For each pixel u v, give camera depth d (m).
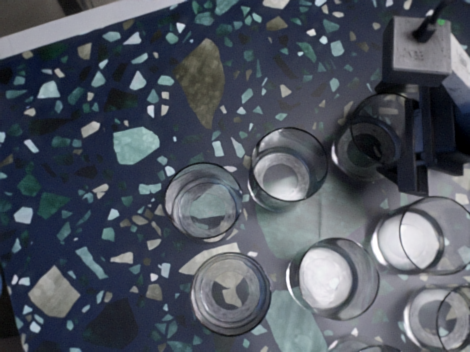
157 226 0.570
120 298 0.553
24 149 0.589
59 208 0.574
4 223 0.570
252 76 0.609
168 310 0.550
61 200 0.576
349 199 0.577
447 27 0.335
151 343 0.543
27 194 0.577
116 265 0.560
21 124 0.595
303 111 0.599
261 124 0.596
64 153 0.588
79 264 0.560
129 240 0.566
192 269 0.559
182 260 0.561
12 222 0.570
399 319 0.548
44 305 0.551
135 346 0.542
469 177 0.583
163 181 0.581
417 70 0.328
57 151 0.588
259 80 0.608
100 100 0.602
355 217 0.572
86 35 0.620
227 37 0.620
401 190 0.440
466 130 0.420
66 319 0.548
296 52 0.616
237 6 0.629
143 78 0.608
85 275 0.558
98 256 0.562
